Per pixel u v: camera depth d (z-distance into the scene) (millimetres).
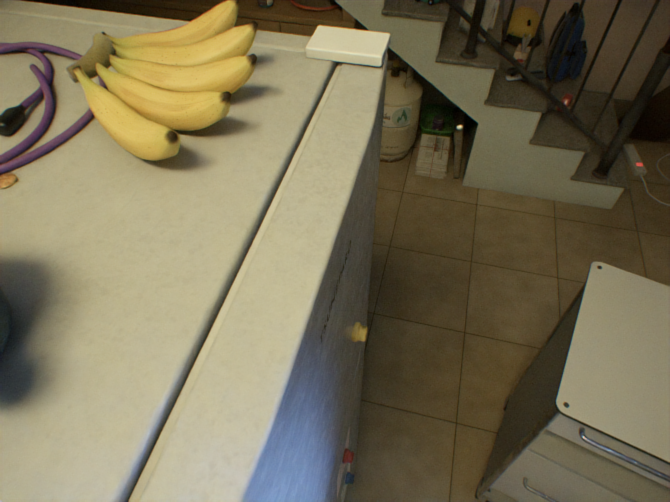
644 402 968
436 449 1751
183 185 382
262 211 370
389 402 1863
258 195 375
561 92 2583
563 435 1054
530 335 2049
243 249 345
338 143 419
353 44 501
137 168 396
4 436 258
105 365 283
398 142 2627
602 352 1038
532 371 1507
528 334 2052
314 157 407
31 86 474
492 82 2322
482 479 1626
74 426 261
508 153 2417
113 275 326
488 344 2022
